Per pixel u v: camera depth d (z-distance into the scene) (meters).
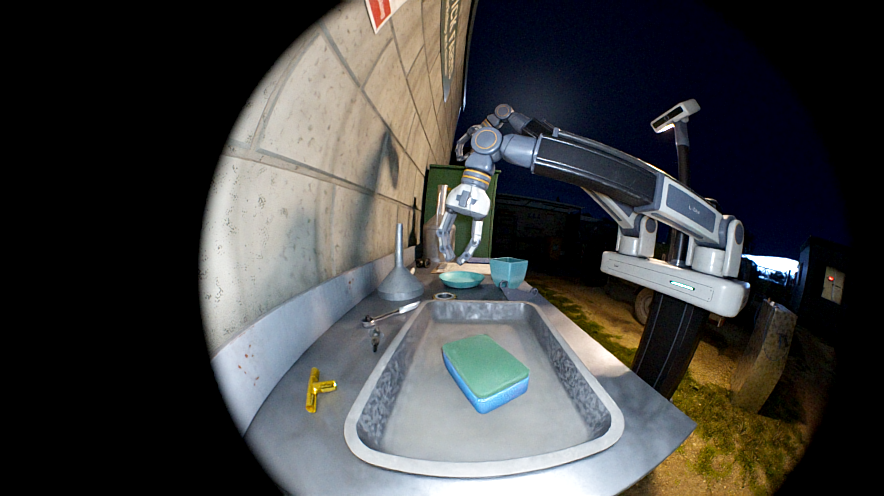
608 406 0.128
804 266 1.579
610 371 0.230
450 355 0.187
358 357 0.177
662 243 2.423
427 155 0.949
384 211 0.515
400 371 0.164
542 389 0.191
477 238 0.376
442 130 1.200
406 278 0.413
